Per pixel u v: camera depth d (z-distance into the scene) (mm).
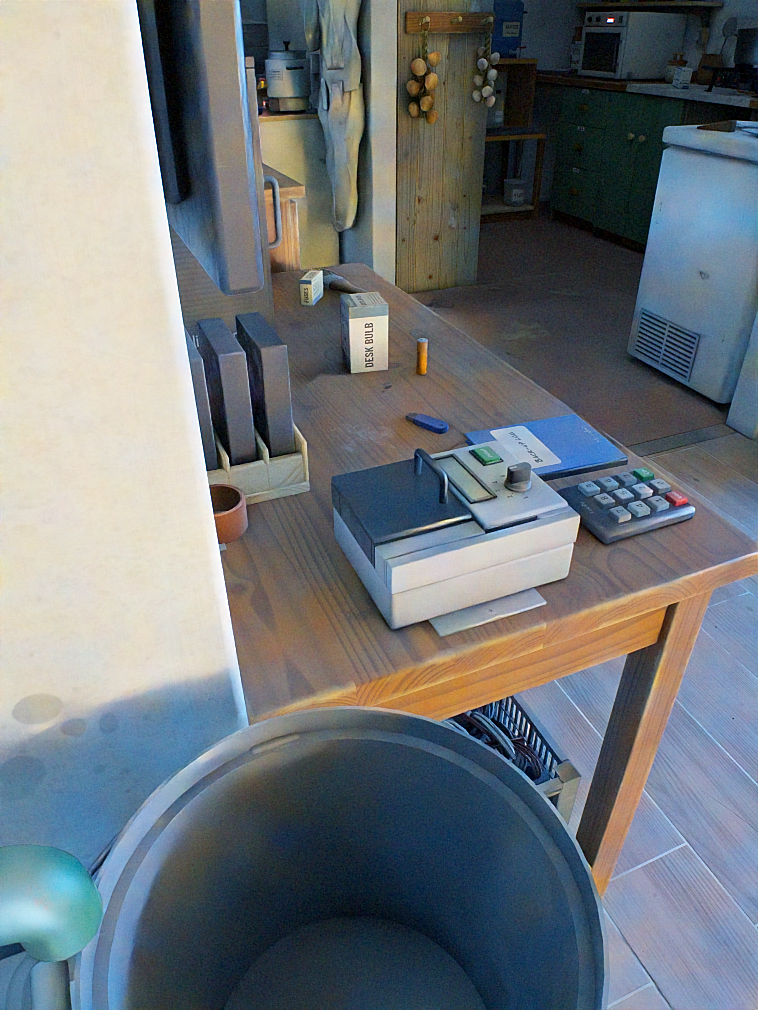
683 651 739
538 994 353
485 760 380
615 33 4188
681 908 1097
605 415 2480
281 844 430
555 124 5103
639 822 1223
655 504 685
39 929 213
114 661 397
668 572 637
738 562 653
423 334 1117
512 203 4820
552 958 338
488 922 412
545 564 605
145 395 325
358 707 399
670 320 2602
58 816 444
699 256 2407
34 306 288
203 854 387
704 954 1038
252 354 697
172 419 337
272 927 459
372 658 556
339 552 666
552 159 5238
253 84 844
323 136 3405
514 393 940
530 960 367
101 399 318
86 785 439
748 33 3304
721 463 2210
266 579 635
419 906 461
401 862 447
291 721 397
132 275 296
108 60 254
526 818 358
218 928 416
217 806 385
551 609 599
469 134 3274
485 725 956
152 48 445
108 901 323
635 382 2702
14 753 404
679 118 3648
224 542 675
